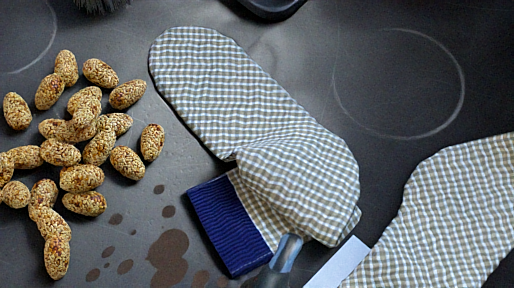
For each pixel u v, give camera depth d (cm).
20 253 52.6
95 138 54.6
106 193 54.6
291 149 53.2
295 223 52.4
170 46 59.3
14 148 54.8
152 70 58.6
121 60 59.4
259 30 60.8
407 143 56.7
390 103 58.1
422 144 56.7
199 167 55.6
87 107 52.8
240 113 57.0
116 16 61.1
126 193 54.6
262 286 40.5
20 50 59.6
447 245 52.9
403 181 55.4
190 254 52.8
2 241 53.0
